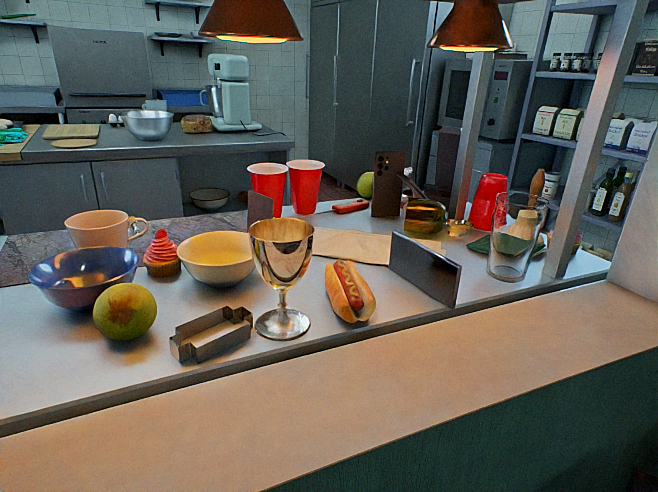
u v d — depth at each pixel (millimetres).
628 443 715
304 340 611
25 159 1944
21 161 1957
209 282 707
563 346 618
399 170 1054
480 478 560
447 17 701
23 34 3849
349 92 4149
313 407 494
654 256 733
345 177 4474
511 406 526
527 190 2928
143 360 562
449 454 509
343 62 4175
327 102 4612
